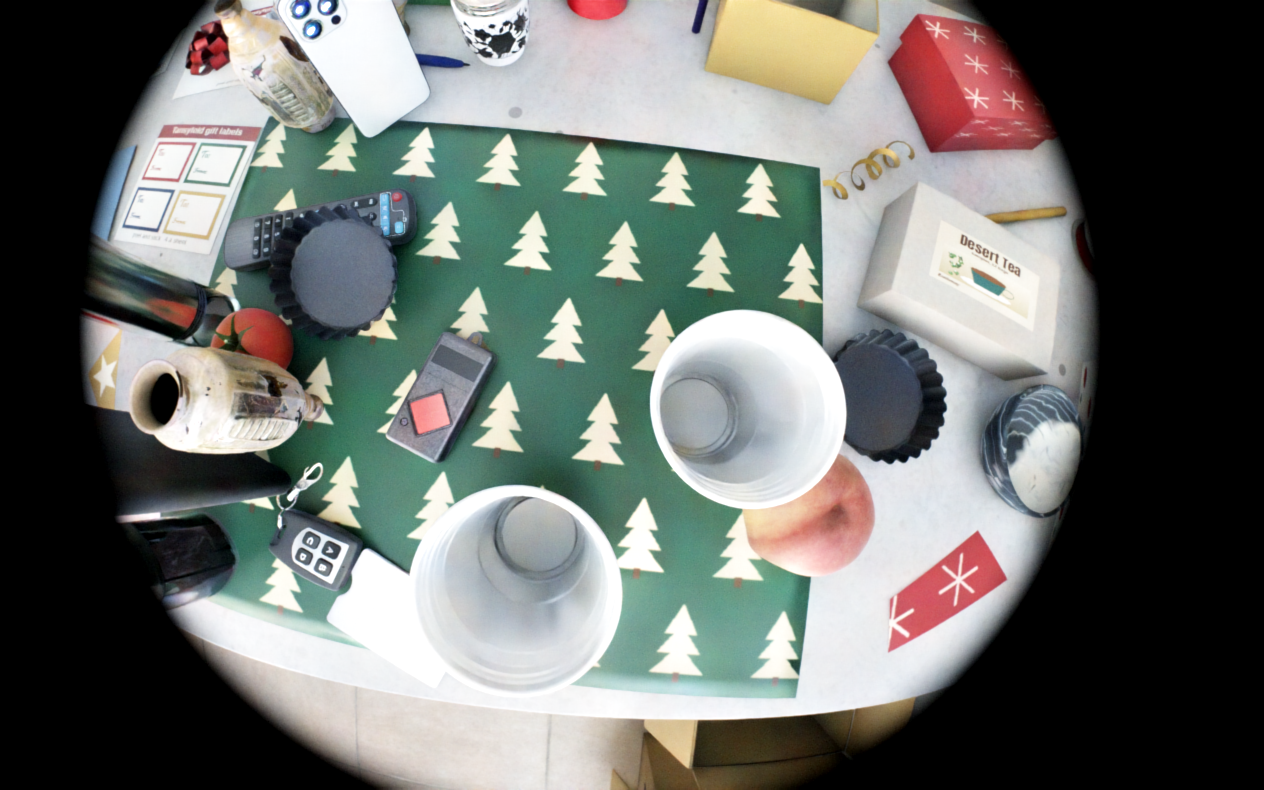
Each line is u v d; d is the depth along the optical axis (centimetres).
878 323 33.5
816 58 33.6
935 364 30.9
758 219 35.2
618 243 34.7
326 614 28.4
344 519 29.9
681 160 36.3
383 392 31.9
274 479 28.5
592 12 38.6
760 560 29.7
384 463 30.8
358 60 29.8
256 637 27.8
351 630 27.9
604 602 20.1
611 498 30.5
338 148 36.4
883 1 41.5
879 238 34.4
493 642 20.8
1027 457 30.3
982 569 29.3
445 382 30.6
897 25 40.7
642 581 29.3
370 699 89.4
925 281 29.6
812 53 33.3
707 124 37.2
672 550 29.8
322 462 30.8
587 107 37.4
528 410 31.8
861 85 38.6
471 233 34.7
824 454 20.6
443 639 19.0
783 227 35.1
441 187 35.6
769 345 23.7
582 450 31.2
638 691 27.7
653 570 29.5
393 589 28.6
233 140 36.6
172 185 35.6
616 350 32.8
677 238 34.8
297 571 27.6
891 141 37.2
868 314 33.6
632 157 36.3
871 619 28.7
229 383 20.2
